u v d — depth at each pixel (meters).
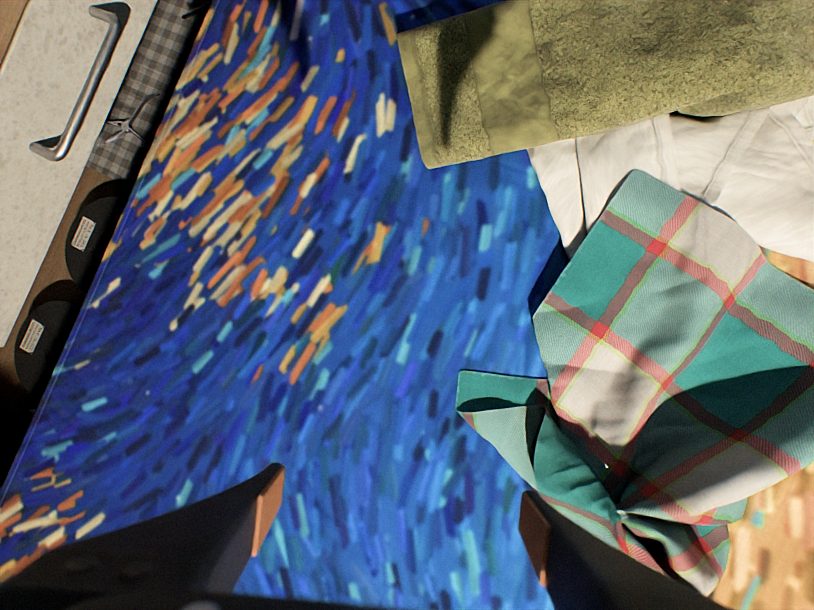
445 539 0.351
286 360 0.390
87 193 1.136
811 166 0.306
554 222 0.350
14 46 0.457
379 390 0.370
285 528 0.379
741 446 0.287
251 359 0.397
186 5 1.112
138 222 0.432
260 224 0.404
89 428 0.427
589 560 0.121
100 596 0.081
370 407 0.371
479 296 0.359
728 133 0.313
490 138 0.345
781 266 0.316
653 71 0.306
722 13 0.296
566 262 0.346
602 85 0.318
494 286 0.357
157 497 0.406
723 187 0.309
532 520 0.156
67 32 0.489
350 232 0.386
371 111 0.389
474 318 0.358
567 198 0.339
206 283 0.412
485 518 0.346
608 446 0.314
